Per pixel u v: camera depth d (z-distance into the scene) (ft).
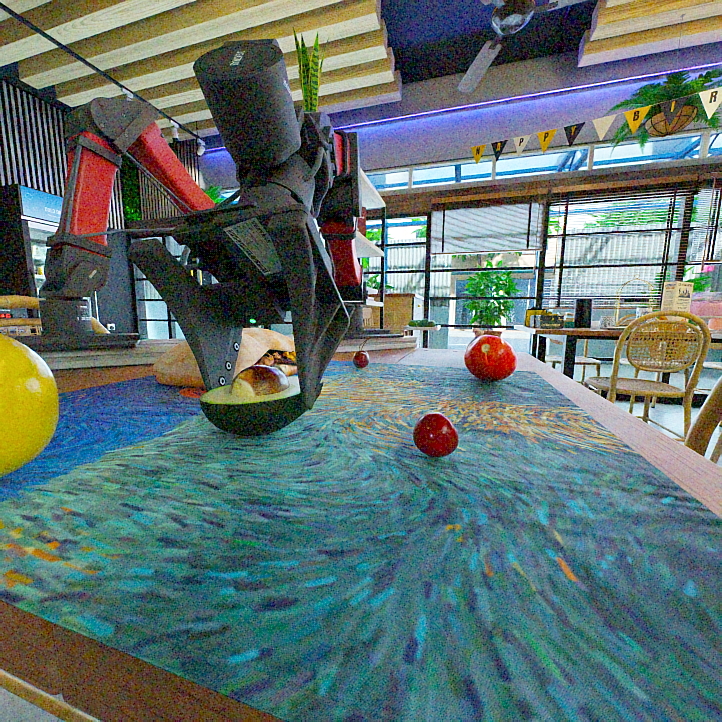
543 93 10.128
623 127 8.639
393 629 0.292
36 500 0.485
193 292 0.734
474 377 1.473
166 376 1.229
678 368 5.245
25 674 0.334
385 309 9.589
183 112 11.477
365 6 7.567
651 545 0.402
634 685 0.249
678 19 7.626
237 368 1.134
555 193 10.191
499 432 0.785
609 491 0.525
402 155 11.675
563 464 0.619
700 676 0.256
